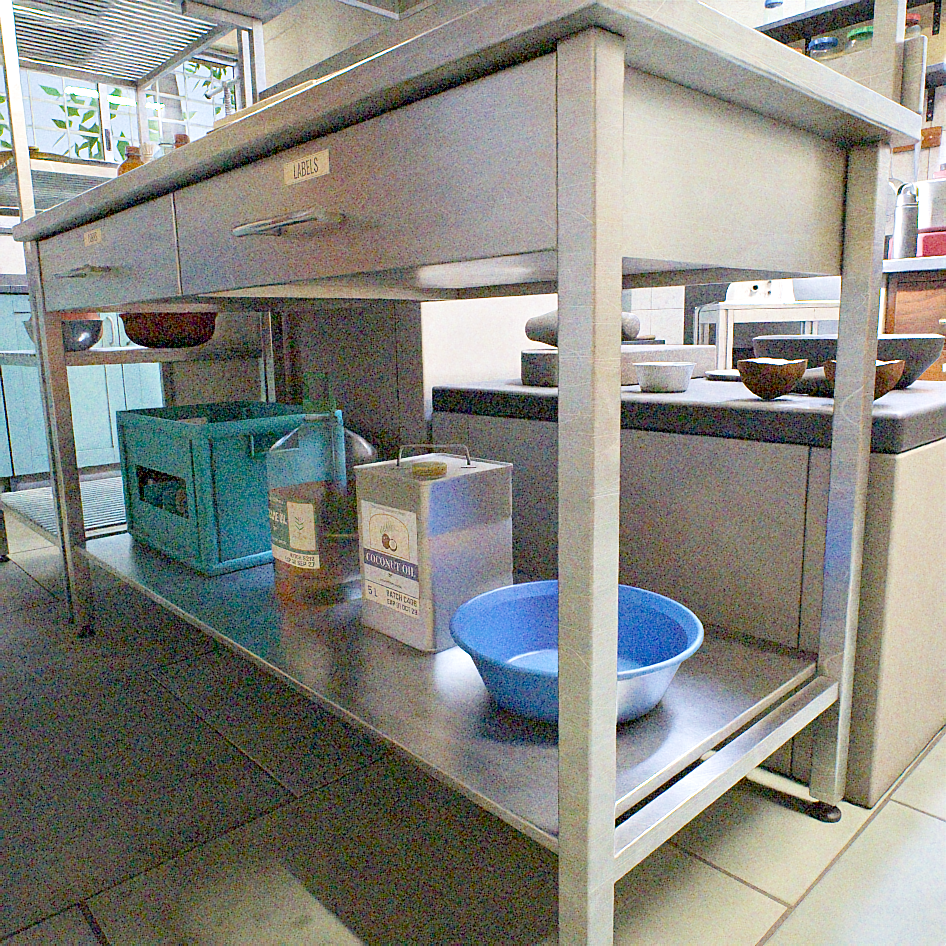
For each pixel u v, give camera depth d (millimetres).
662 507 1165
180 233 999
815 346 1229
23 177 1544
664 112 609
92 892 877
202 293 993
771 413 1018
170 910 849
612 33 505
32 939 810
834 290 2585
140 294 1128
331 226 746
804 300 2663
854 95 712
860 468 888
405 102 653
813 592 1009
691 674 928
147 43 2007
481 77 577
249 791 1067
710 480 1099
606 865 615
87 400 3345
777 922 813
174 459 1384
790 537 1022
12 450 3161
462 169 604
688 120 633
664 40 523
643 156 597
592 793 590
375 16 4785
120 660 1511
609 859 617
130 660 1511
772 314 2195
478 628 943
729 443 1069
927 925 801
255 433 1360
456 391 1473
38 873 909
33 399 3200
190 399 2388
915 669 1050
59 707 1322
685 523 1139
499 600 989
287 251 811
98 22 1864
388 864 915
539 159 546
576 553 565
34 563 2185
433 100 617
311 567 1166
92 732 1235
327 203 746
